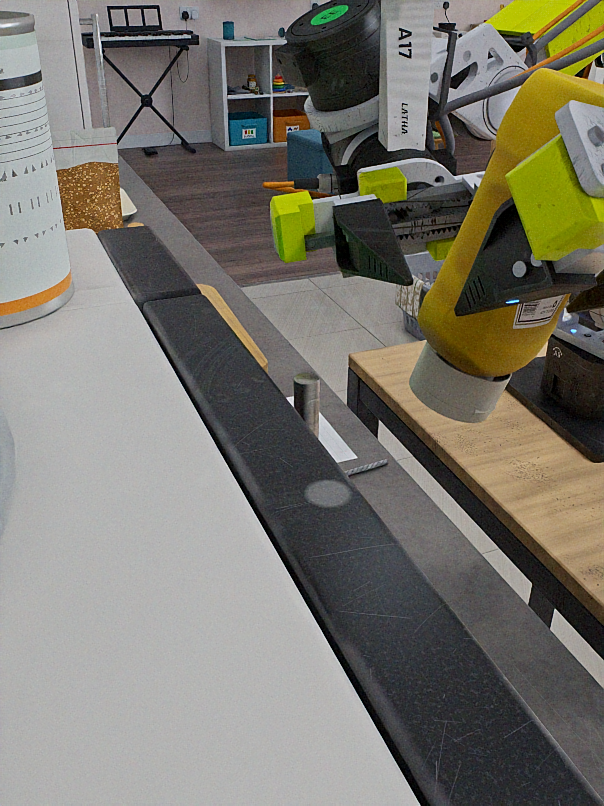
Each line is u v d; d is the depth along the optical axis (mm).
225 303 966
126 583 182
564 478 655
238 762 142
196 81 6086
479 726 151
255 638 168
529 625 525
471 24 6695
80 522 202
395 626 173
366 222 395
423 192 434
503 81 454
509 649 507
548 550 576
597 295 347
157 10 5686
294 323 3198
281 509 210
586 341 715
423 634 171
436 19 6585
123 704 153
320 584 185
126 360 283
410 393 782
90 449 231
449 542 599
